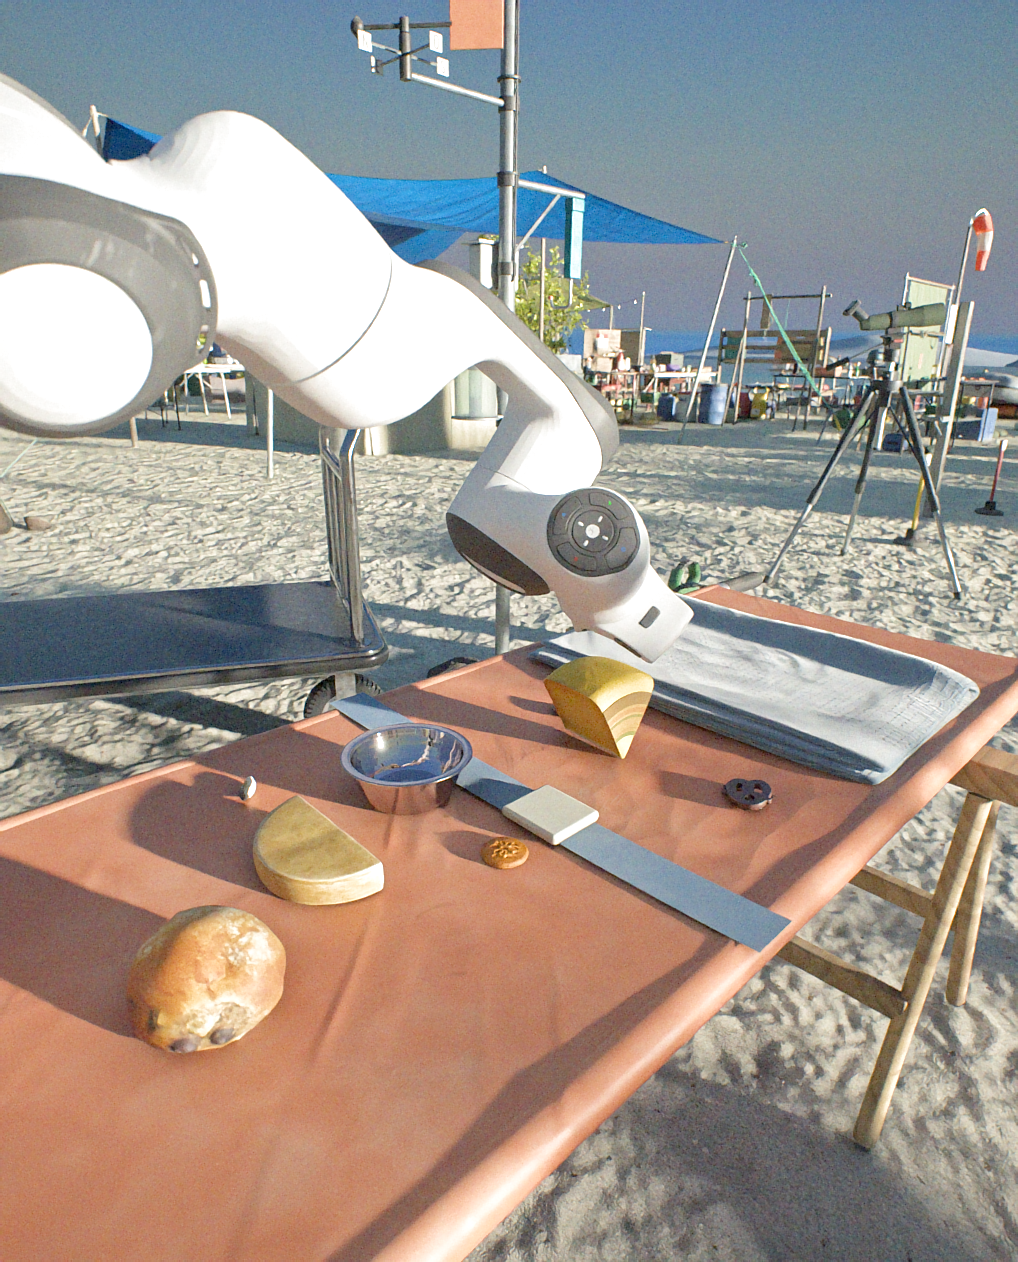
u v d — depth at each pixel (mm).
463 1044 498
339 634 1917
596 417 643
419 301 464
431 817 745
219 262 375
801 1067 1101
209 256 371
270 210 374
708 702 951
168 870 664
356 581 1792
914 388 9935
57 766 1871
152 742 1994
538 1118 442
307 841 657
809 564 3832
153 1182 411
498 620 2231
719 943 580
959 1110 1041
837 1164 964
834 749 841
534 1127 437
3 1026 507
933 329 9904
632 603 688
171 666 1709
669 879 652
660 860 677
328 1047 496
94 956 568
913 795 787
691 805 768
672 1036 508
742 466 7329
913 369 9764
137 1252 383
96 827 715
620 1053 486
